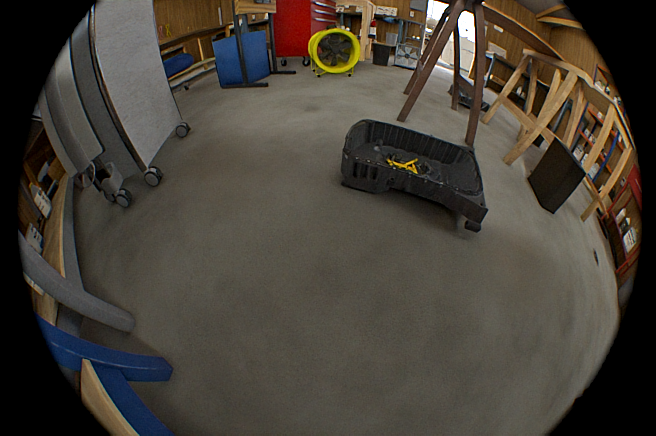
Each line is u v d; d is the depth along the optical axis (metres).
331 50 1.154
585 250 0.346
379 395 0.234
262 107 0.921
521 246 0.413
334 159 0.621
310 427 0.192
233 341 0.290
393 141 0.604
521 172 0.669
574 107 0.242
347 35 1.035
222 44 0.977
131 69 0.284
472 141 0.723
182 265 0.378
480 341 0.273
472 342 0.276
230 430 0.161
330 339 0.307
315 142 0.684
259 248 0.421
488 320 0.299
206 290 0.349
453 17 0.355
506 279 0.355
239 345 0.287
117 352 0.113
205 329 0.296
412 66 2.198
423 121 0.858
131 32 0.182
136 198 0.515
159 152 0.707
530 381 0.149
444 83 1.673
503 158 0.715
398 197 0.523
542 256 0.380
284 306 0.344
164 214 0.471
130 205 0.492
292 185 0.544
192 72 2.882
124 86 0.282
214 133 0.764
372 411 0.213
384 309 0.342
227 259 0.399
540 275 0.341
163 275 0.354
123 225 0.434
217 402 0.200
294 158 0.623
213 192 0.528
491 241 0.430
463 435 0.126
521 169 0.688
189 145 0.715
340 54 1.195
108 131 0.299
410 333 0.308
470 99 1.093
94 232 0.396
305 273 0.389
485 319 0.302
